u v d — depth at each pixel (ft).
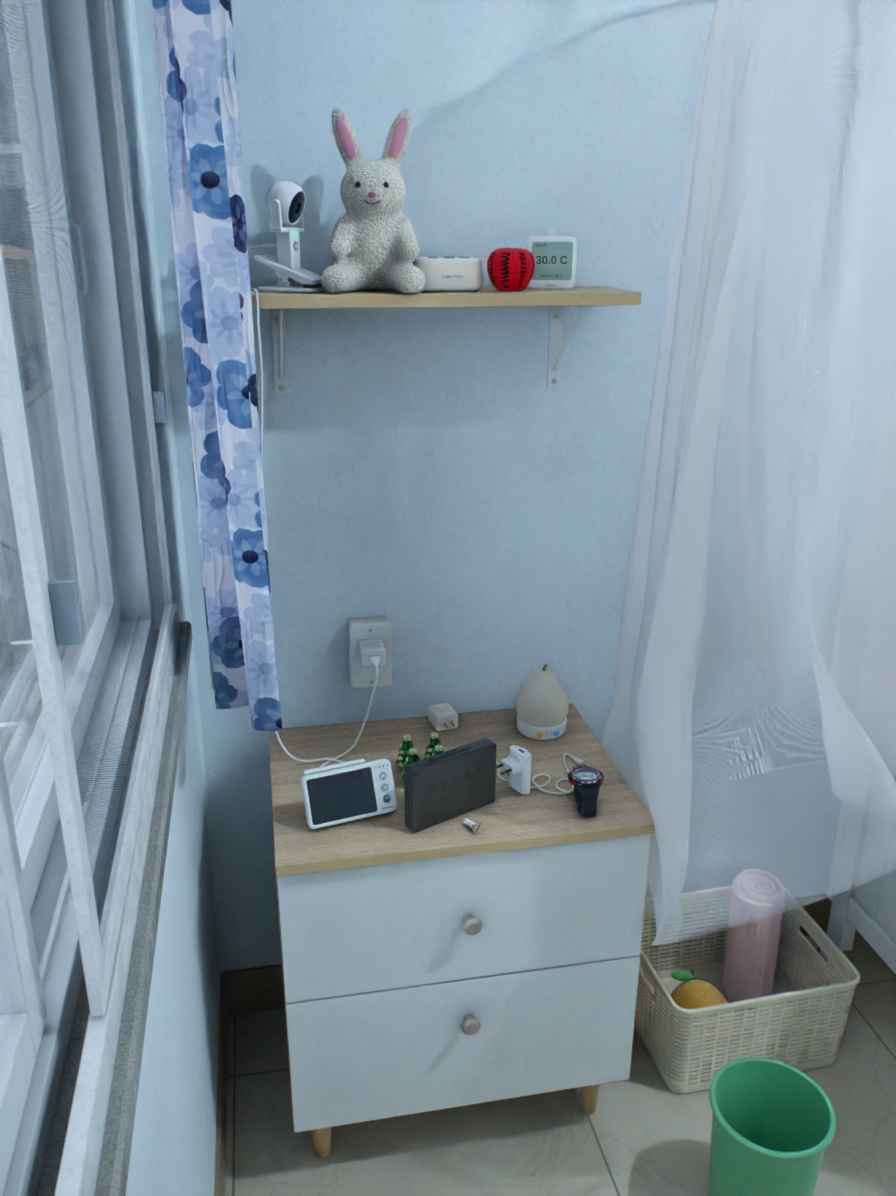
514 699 5.968
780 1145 5.177
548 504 5.578
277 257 4.859
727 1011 5.569
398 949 4.774
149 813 3.096
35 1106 1.999
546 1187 5.207
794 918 6.403
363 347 5.086
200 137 3.421
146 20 4.416
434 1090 5.128
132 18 4.398
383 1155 5.382
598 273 5.187
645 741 4.714
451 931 4.798
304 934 4.640
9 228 1.834
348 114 4.702
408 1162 5.342
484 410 5.321
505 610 5.753
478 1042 5.073
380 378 5.157
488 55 4.731
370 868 4.584
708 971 6.703
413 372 5.179
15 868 2.028
